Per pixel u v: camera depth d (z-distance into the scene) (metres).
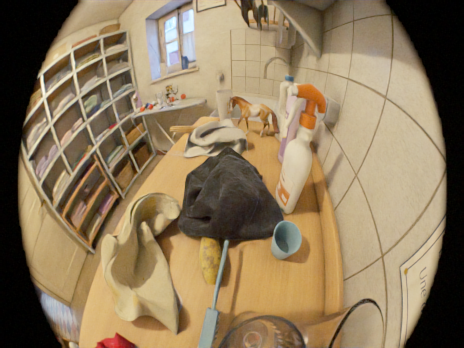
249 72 1.035
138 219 0.249
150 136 1.938
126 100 1.431
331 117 0.249
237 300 0.195
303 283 0.200
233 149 0.454
